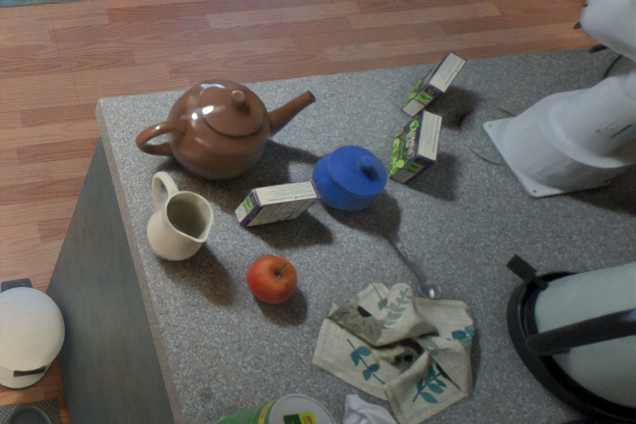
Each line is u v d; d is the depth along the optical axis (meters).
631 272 0.755
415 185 0.961
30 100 2.087
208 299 0.854
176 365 0.810
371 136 0.999
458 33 2.351
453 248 0.915
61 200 1.921
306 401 0.630
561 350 0.789
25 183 1.940
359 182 0.872
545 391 0.828
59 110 2.075
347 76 1.053
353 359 0.826
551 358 0.818
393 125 1.011
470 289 0.887
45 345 1.429
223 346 0.826
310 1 2.382
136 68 2.178
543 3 2.449
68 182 1.952
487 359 0.842
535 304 0.849
